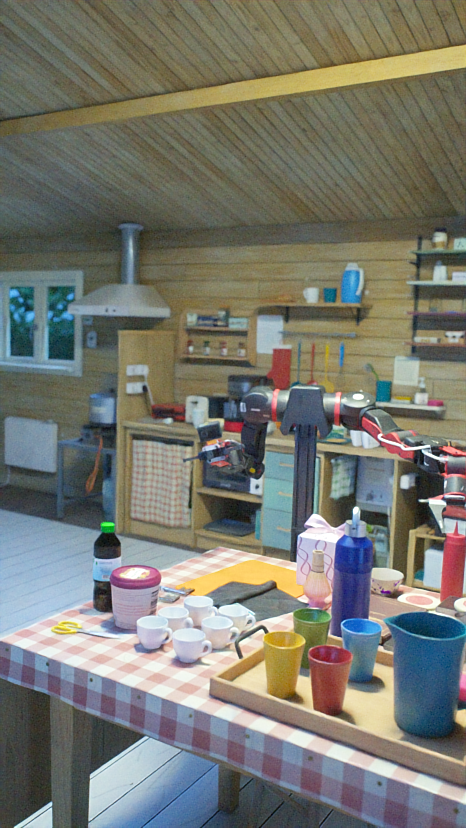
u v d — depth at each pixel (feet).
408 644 4.066
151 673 4.782
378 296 15.226
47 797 5.804
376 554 14.639
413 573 13.418
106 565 5.683
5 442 20.858
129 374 16.525
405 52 9.783
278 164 13.502
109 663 4.904
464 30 9.141
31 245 20.199
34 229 19.583
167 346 17.717
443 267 14.135
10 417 20.745
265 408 7.721
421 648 4.023
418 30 9.287
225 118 12.225
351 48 9.867
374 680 4.739
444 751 3.962
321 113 11.567
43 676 5.013
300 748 4.013
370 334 15.375
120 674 4.756
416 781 3.724
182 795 7.558
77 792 5.323
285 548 14.642
